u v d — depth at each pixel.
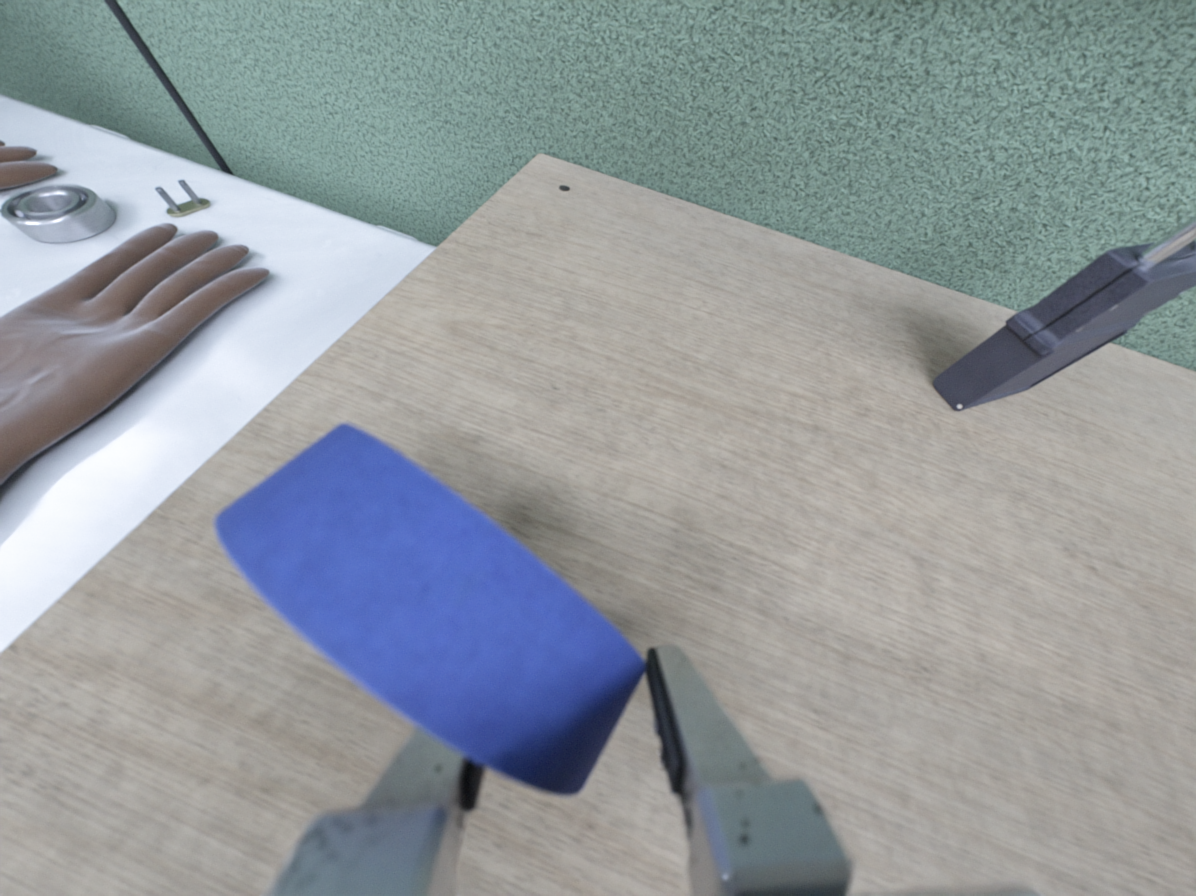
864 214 0.270
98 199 0.279
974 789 0.130
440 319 0.203
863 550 0.169
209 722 0.113
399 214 0.409
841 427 0.203
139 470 0.202
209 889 0.098
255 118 0.372
